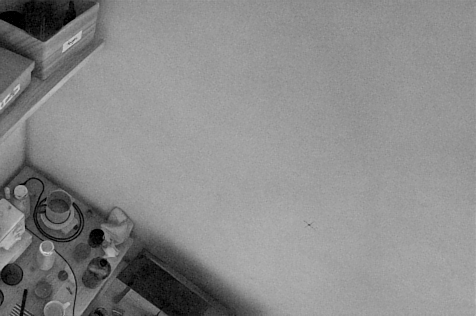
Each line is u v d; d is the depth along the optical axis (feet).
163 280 4.331
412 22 1.028
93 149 4.047
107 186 4.483
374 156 1.686
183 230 4.043
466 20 0.811
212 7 1.823
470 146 1.122
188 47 2.188
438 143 1.279
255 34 1.761
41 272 4.813
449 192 1.371
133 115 3.153
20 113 2.276
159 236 4.546
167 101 2.734
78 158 4.426
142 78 2.722
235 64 2.029
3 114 2.274
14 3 2.433
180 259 4.615
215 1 1.776
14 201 4.251
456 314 1.753
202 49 2.122
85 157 4.298
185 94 2.544
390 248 1.997
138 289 5.174
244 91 2.138
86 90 3.313
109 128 3.548
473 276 1.481
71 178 4.969
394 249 1.971
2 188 5.365
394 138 1.499
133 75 2.762
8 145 4.593
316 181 2.195
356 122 1.646
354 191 1.977
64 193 4.750
